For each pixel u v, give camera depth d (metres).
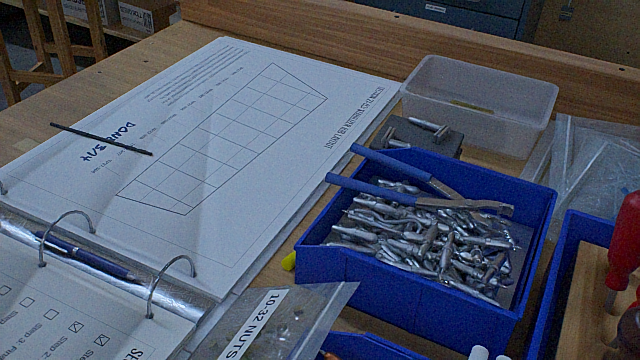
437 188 0.610
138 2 2.537
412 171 0.623
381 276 0.502
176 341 0.480
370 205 0.582
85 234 0.584
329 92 0.850
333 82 0.875
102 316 0.496
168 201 0.632
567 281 0.527
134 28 2.573
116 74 0.883
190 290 0.545
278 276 0.569
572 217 0.541
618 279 0.456
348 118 0.794
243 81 0.862
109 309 0.502
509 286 0.546
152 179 0.662
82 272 0.534
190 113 0.781
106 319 0.494
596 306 0.476
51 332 0.480
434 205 0.580
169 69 0.879
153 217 0.610
